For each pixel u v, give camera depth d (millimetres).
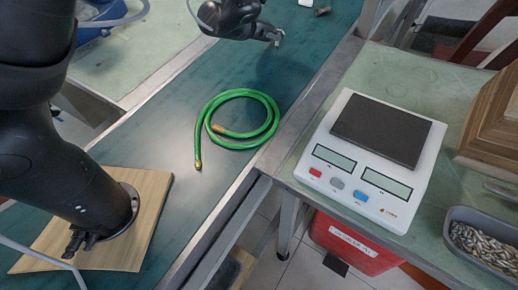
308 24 984
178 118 748
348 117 628
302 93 786
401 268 1195
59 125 1729
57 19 283
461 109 730
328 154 591
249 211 654
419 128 602
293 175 610
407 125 608
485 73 800
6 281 543
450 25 2006
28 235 582
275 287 1166
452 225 549
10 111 351
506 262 516
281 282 1175
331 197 582
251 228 1311
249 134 692
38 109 381
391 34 1827
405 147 575
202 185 627
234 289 974
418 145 577
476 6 2267
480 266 503
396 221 527
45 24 278
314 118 730
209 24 616
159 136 714
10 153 338
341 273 1136
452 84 783
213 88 812
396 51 878
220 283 983
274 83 816
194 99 788
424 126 605
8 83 297
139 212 581
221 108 764
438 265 520
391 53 873
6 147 334
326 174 581
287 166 648
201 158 669
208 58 894
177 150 686
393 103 752
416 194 531
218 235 675
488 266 483
